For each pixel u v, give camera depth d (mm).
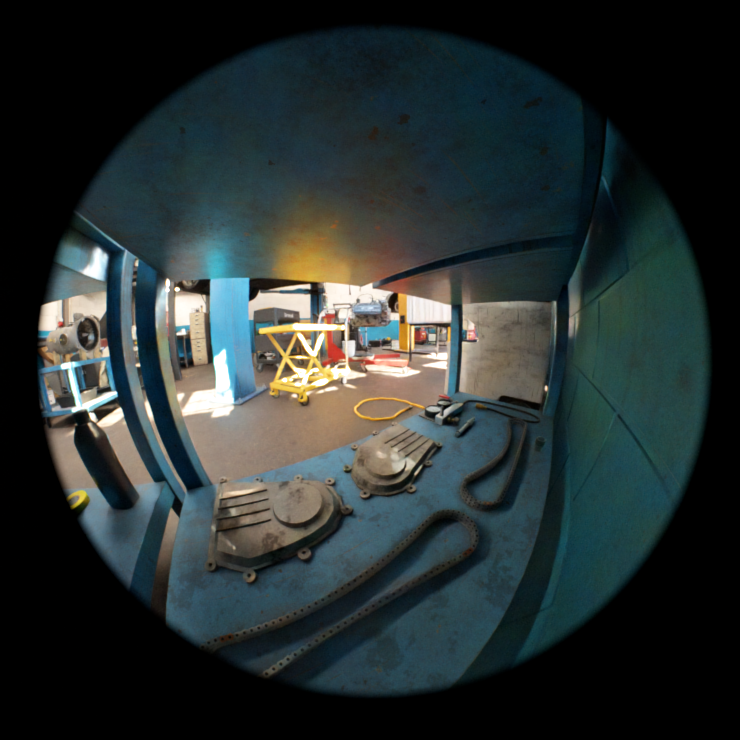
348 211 148
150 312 160
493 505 214
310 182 99
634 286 80
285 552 151
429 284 452
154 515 124
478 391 928
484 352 878
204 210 89
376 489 297
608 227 105
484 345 873
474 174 83
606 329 189
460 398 774
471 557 142
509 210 114
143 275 136
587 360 312
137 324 144
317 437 870
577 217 79
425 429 535
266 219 137
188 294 3066
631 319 98
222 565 98
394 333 7925
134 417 180
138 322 145
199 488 219
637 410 74
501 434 447
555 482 317
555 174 51
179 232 99
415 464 354
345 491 299
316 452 743
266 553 136
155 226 70
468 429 507
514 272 279
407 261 296
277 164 72
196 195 68
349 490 302
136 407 188
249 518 185
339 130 54
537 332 631
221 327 1185
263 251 208
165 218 70
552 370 470
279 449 734
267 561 130
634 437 68
